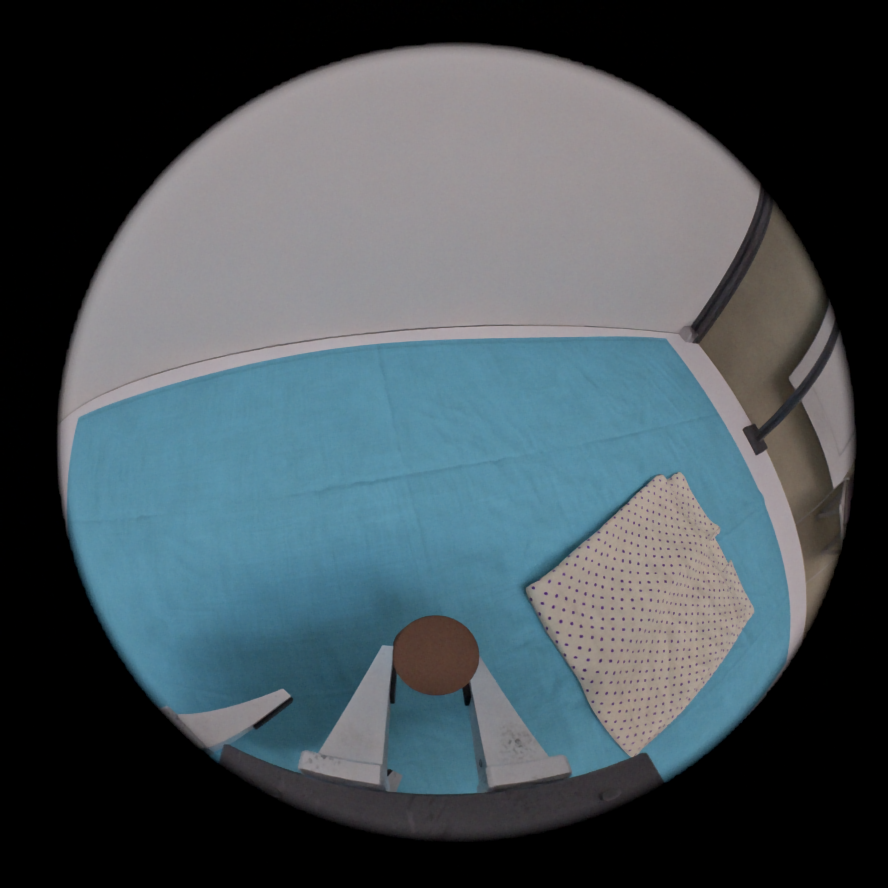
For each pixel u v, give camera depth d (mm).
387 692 109
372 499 310
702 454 425
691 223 360
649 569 301
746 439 478
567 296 463
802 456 678
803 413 659
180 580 224
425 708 215
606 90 164
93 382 265
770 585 319
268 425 330
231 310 322
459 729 210
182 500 265
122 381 307
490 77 165
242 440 314
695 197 312
